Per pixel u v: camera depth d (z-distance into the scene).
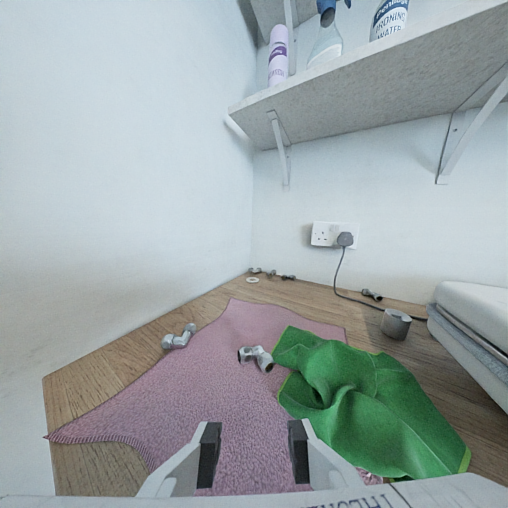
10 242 0.144
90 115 0.183
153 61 0.235
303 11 0.387
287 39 0.333
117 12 0.187
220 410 0.149
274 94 0.298
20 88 0.136
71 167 0.176
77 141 0.177
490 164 0.291
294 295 0.429
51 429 0.123
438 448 0.121
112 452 0.114
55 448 0.112
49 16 0.143
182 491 0.056
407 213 0.377
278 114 0.356
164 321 0.286
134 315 0.267
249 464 0.113
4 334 0.146
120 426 0.129
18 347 0.155
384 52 0.207
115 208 0.223
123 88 0.208
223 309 0.343
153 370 0.186
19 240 0.149
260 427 0.137
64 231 0.178
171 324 0.279
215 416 0.144
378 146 0.383
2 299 0.143
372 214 0.418
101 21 0.176
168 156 0.286
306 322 0.306
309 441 0.068
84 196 0.190
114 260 0.231
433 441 0.126
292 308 0.360
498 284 0.312
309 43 0.415
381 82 0.254
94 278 0.210
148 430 0.128
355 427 0.130
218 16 0.334
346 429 0.132
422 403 0.151
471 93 0.256
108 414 0.136
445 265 0.354
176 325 0.278
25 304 0.157
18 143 0.140
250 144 0.546
